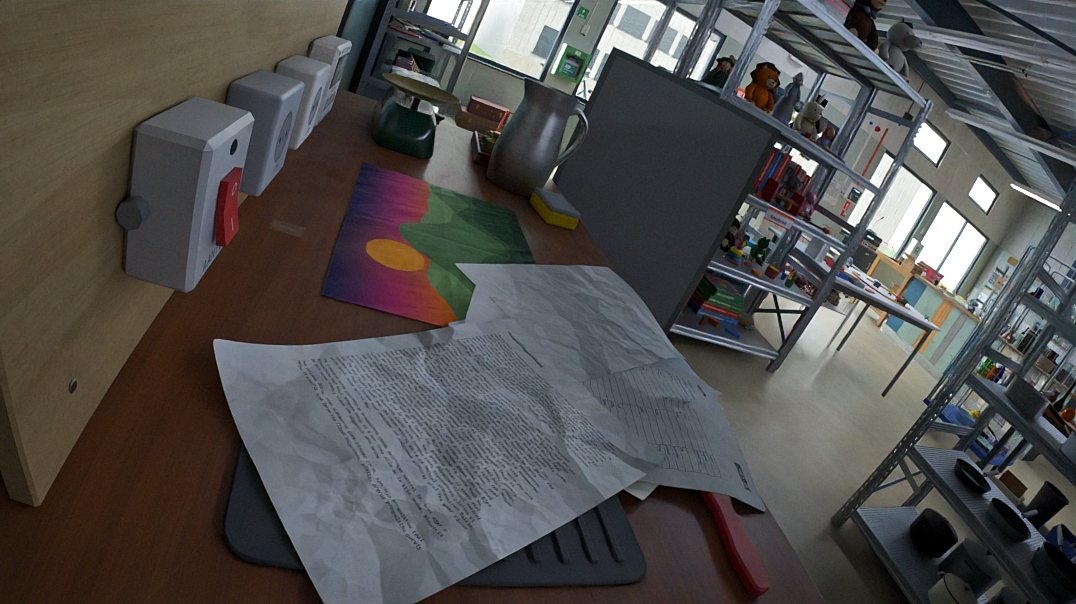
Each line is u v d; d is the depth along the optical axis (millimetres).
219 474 246
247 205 510
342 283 464
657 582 309
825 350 4255
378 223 605
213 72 293
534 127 910
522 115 916
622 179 1300
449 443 341
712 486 407
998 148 8304
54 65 128
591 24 6061
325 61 591
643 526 352
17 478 160
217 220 263
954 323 5388
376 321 439
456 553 267
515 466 349
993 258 9916
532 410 412
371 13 3531
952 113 6872
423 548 261
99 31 148
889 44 2464
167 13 198
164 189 223
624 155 1281
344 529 249
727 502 396
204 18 244
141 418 247
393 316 457
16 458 155
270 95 344
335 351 379
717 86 2511
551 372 480
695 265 1314
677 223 1295
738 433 2361
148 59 197
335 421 312
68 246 173
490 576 265
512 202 906
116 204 212
